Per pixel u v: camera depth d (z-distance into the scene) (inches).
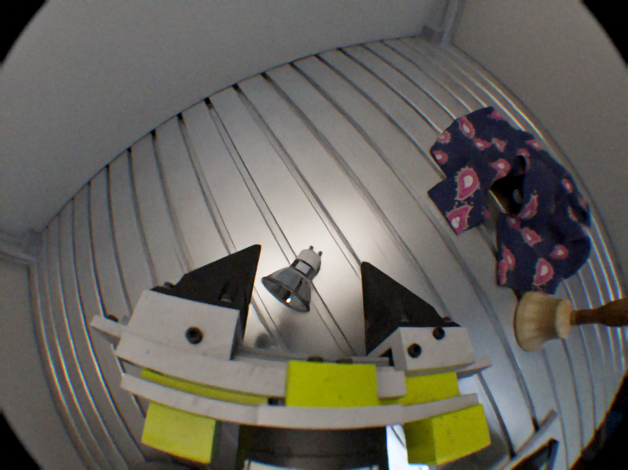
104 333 2.72
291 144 10.53
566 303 5.72
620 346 5.84
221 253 9.06
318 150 10.37
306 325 8.18
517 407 6.38
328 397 2.26
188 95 11.08
